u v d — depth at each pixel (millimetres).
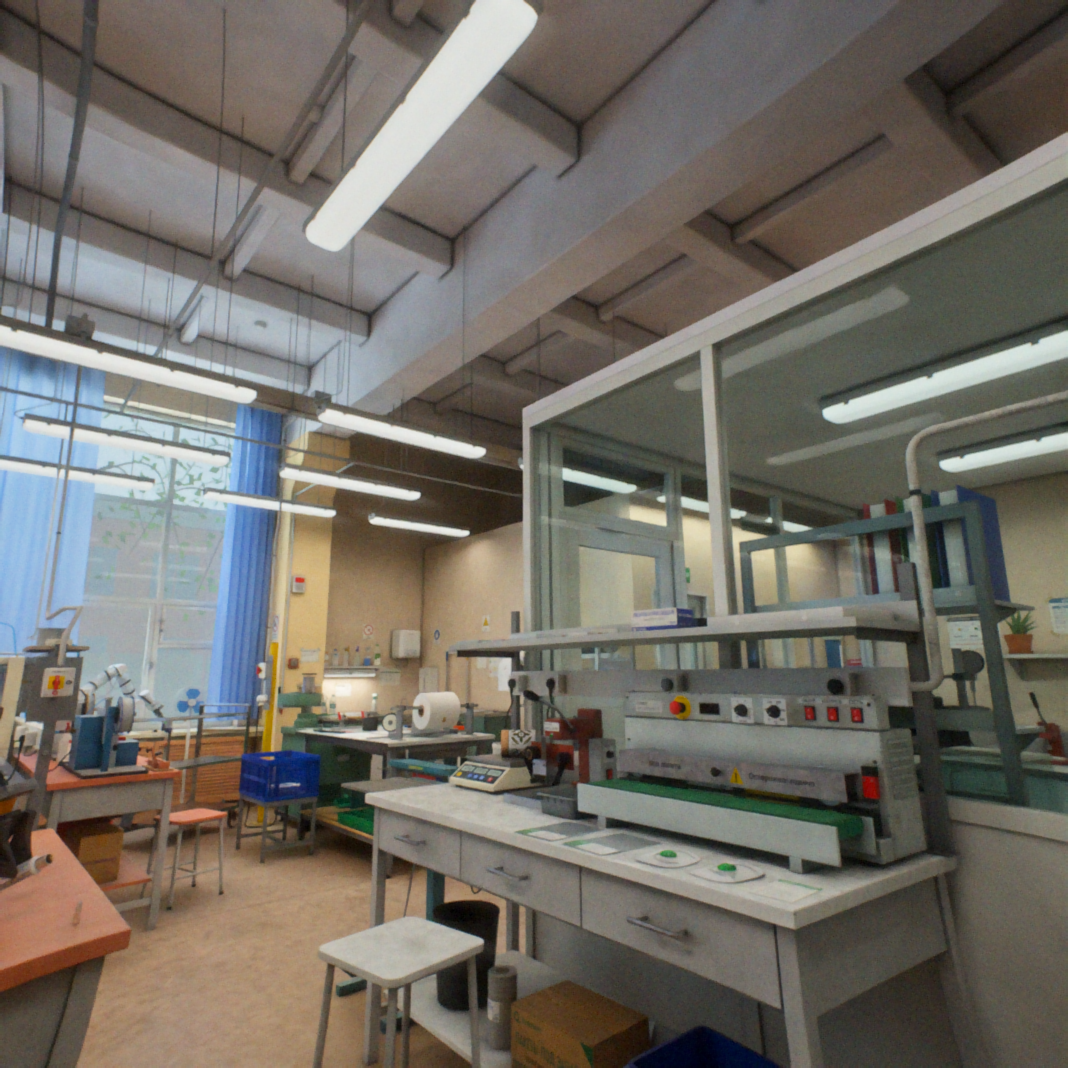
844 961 1401
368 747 5009
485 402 8954
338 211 2512
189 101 4386
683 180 3884
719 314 2509
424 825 2326
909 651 1828
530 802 2300
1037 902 1632
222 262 5997
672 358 2657
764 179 5043
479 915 2566
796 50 3308
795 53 3310
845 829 1528
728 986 1398
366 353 6797
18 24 4027
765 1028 2074
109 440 4907
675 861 1593
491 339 5634
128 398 5141
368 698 8665
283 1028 2676
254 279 6141
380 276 6191
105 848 3792
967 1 3028
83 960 1345
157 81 4268
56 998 1344
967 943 1719
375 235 5229
